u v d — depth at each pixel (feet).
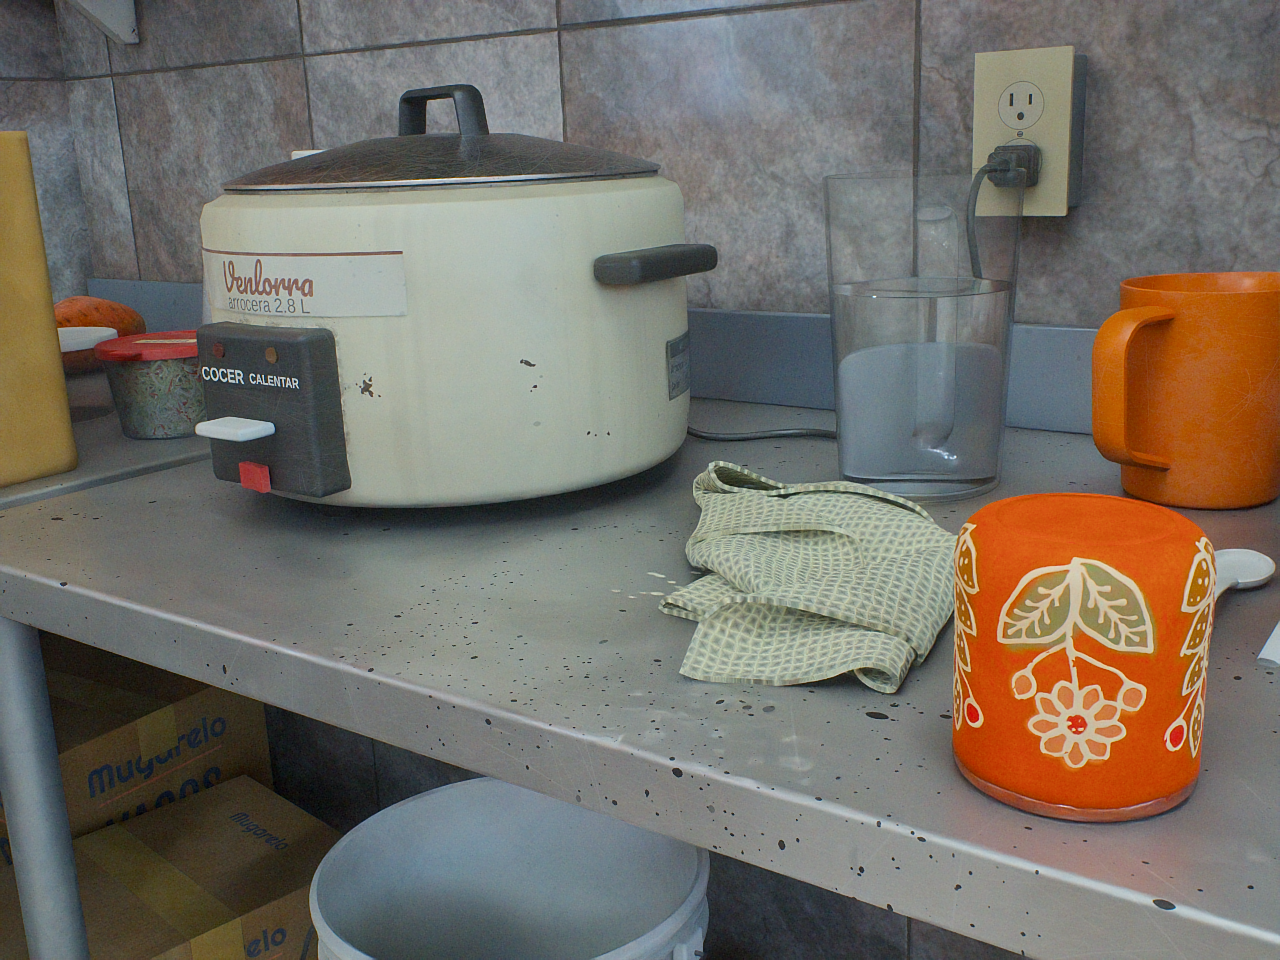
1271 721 1.699
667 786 1.675
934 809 1.514
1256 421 2.543
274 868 4.236
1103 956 1.368
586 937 3.823
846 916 4.126
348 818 5.566
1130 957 1.350
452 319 2.552
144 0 5.148
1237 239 3.028
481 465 2.633
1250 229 3.007
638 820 1.719
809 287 3.706
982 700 1.506
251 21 4.816
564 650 2.032
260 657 2.139
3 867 4.666
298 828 4.479
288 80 4.771
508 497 2.678
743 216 3.780
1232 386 2.519
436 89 2.894
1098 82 3.130
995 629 1.465
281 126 4.848
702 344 3.887
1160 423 2.601
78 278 5.714
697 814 1.656
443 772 5.131
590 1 3.926
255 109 4.911
